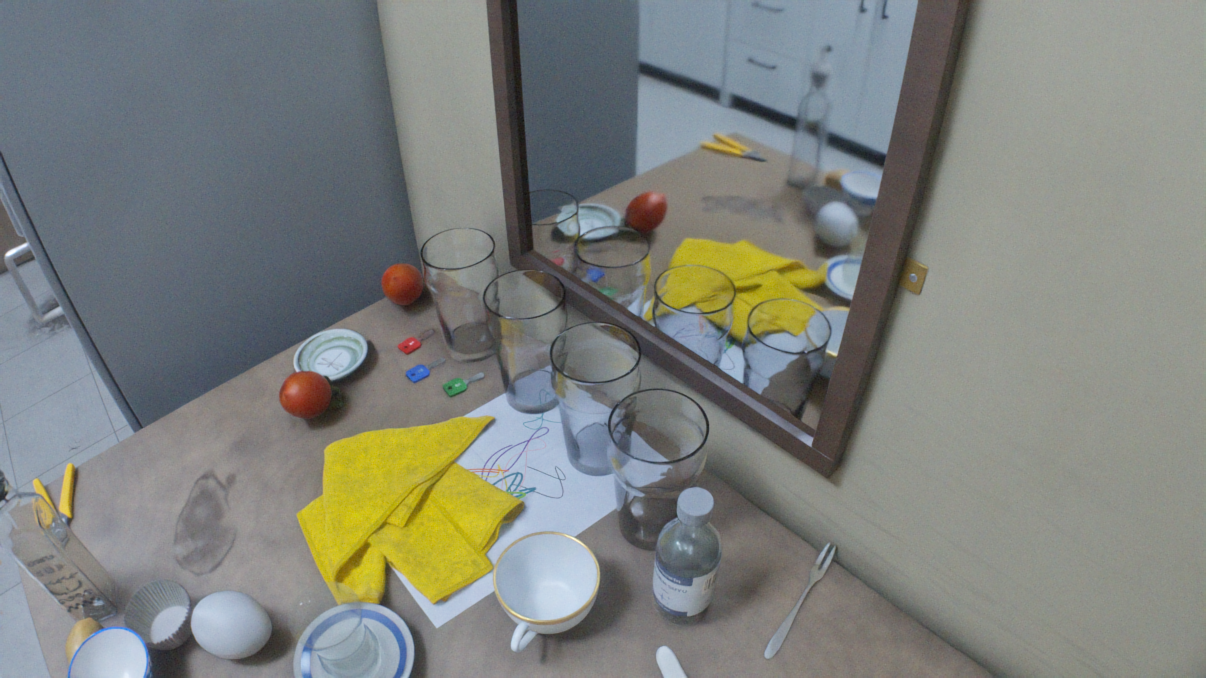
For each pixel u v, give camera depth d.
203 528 0.691
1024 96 0.363
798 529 0.718
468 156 0.849
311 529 0.694
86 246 0.715
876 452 0.586
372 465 0.744
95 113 0.655
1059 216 0.380
